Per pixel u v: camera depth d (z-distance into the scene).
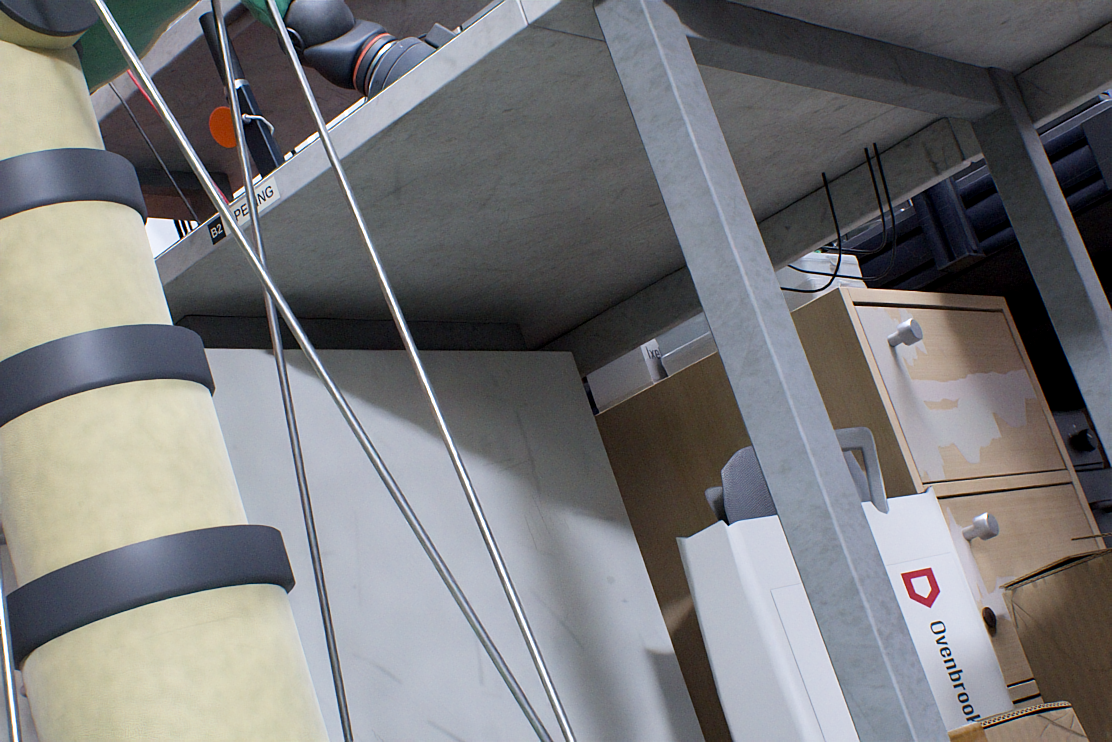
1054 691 1.748
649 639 1.845
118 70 1.354
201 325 1.622
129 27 1.284
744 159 1.691
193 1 1.304
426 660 1.612
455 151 1.461
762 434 1.195
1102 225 2.428
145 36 1.316
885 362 1.907
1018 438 2.059
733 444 1.982
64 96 1.172
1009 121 1.649
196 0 1.305
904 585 1.727
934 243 2.034
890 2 1.452
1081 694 1.733
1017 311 2.686
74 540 1.066
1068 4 1.578
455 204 1.570
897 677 1.140
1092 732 1.726
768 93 1.554
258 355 1.614
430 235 1.622
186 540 1.055
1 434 1.098
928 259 2.086
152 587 1.040
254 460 1.561
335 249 1.581
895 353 1.930
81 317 1.109
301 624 1.525
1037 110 1.691
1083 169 1.969
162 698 1.030
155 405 1.097
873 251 1.815
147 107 2.108
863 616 1.150
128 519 1.067
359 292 1.705
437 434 1.740
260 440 1.575
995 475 1.985
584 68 1.388
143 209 1.183
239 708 1.041
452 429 1.759
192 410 1.117
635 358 2.081
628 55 1.259
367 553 1.612
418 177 1.488
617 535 1.875
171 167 2.279
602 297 1.962
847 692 1.158
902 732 1.134
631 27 1.257
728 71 1.482
